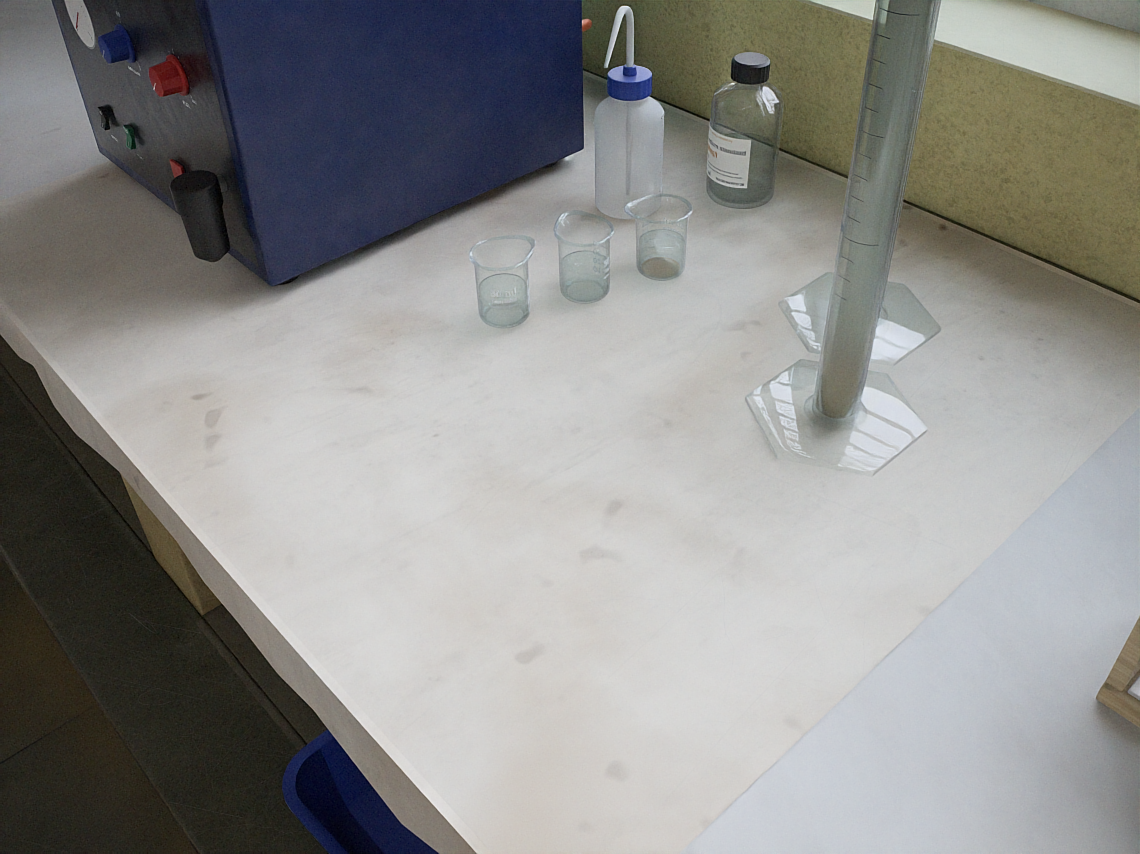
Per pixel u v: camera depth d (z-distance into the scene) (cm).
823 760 54.4
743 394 77.2
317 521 68.3
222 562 65.9
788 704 56.9
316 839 75.8
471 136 93.6
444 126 91.0
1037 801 52.2
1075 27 91.0
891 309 85.0
